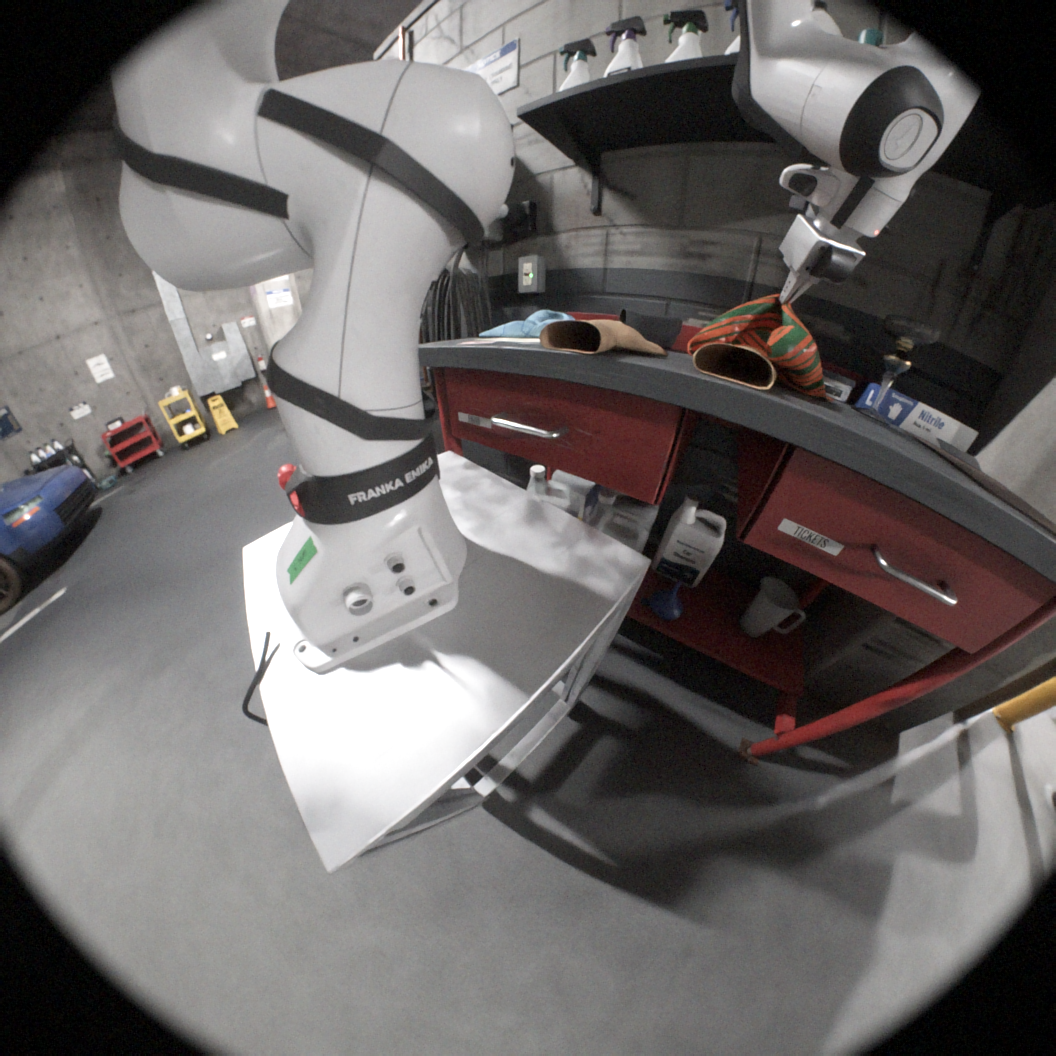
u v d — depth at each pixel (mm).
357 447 159
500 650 219
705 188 375
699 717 696
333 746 145
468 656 213
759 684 751
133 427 2258
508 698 188
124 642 621
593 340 388
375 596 215
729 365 347
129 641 634
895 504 179
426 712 175
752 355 301
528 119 311
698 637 712
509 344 384
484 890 372
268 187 56
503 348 350
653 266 565
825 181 108
